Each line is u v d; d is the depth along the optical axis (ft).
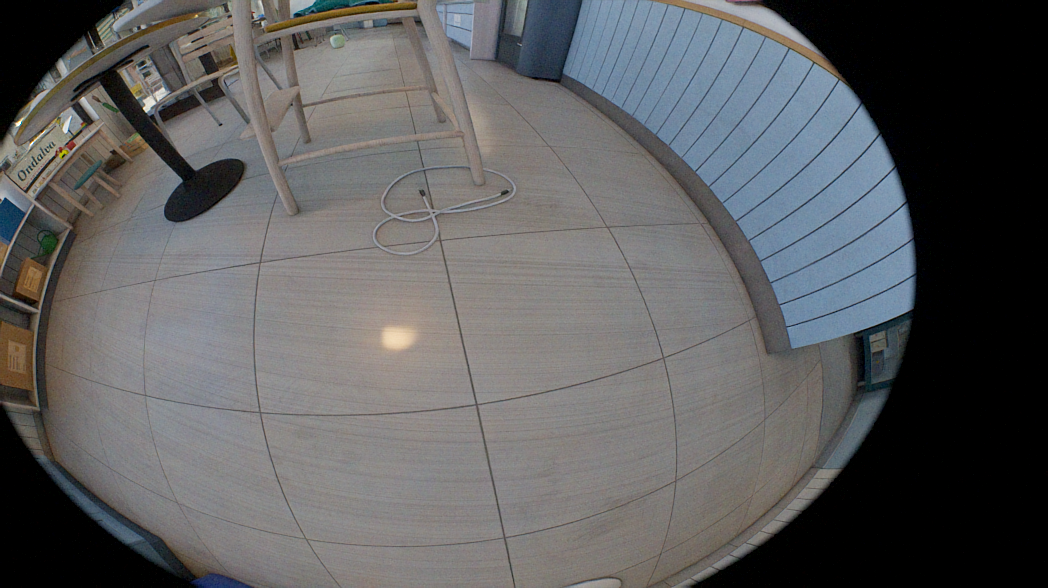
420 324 1.817
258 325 1.780
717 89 1.315
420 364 1.687
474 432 1.462
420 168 2.551
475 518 1.102
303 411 1.496
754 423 1.189
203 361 1.606
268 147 1.517
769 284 1.595
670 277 1.990
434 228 2.191
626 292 1.926
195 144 3.237
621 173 2.636
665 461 1.207
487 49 4.627
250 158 2.787
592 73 3.100
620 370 1.633
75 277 1.922
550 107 3.419
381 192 2.388
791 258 1.278
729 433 1.211
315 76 4.543
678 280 1.976
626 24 1.657
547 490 1.207
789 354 1.487
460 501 1.189
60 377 1.095
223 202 2.405
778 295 1.465
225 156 2.881
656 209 2.384
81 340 1.482
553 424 1.470
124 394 1.309
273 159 1.633
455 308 1.878
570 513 1.068
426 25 0.923
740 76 0.909
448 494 1.222
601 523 0.961
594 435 1.406
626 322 1.808
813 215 0.924
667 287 1.944
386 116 3.136
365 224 2.211
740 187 1.725
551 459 1.339
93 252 2.145
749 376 1.466
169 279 1.947
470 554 0.883
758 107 0.984
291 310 1.846
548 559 0.778
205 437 1.283
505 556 0.850
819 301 0.943
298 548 0.796
